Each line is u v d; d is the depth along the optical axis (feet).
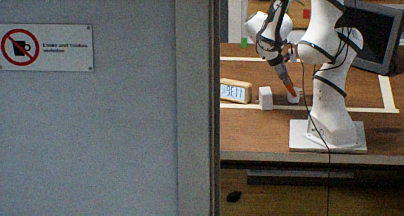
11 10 6.726
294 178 17.216
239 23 17.824
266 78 14.151
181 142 6.928
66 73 6.854
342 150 11.661
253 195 16.915
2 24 6.753
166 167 7.045
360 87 13.772
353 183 17.172
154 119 6.926
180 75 6.760
